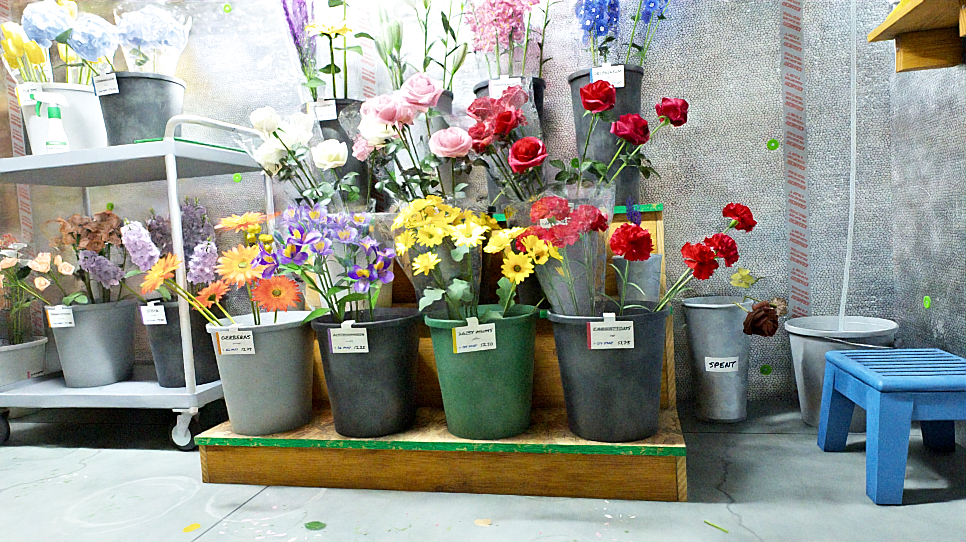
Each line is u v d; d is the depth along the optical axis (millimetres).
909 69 1417
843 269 1842
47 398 1851
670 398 1507
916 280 1672
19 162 1811
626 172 1764
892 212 1800
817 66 1818
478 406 1350
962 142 1409
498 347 1330
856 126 1806
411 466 1406
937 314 1565
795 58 1828
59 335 1992
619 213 1747
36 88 1940
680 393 1977
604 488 1308
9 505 1473
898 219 1762
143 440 1915
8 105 2496
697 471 1423
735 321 1701
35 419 2244
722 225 1911
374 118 1366
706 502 1266
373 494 1407
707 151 1905
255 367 1467
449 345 1351
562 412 1532
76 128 2008
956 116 1429
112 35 1796
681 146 1922
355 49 1820
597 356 1272
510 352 1343
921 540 1073
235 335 1440
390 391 1426
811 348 1628
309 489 1457
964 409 1186
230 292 2327
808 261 1860
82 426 2114
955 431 1499
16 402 1880
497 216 1814
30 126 1989
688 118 1911
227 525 1296
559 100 1997
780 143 1858
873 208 1812
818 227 1849
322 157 1485
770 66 1847
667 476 1276
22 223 2523
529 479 1344
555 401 1573
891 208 1800
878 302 1827
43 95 1851
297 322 1497
